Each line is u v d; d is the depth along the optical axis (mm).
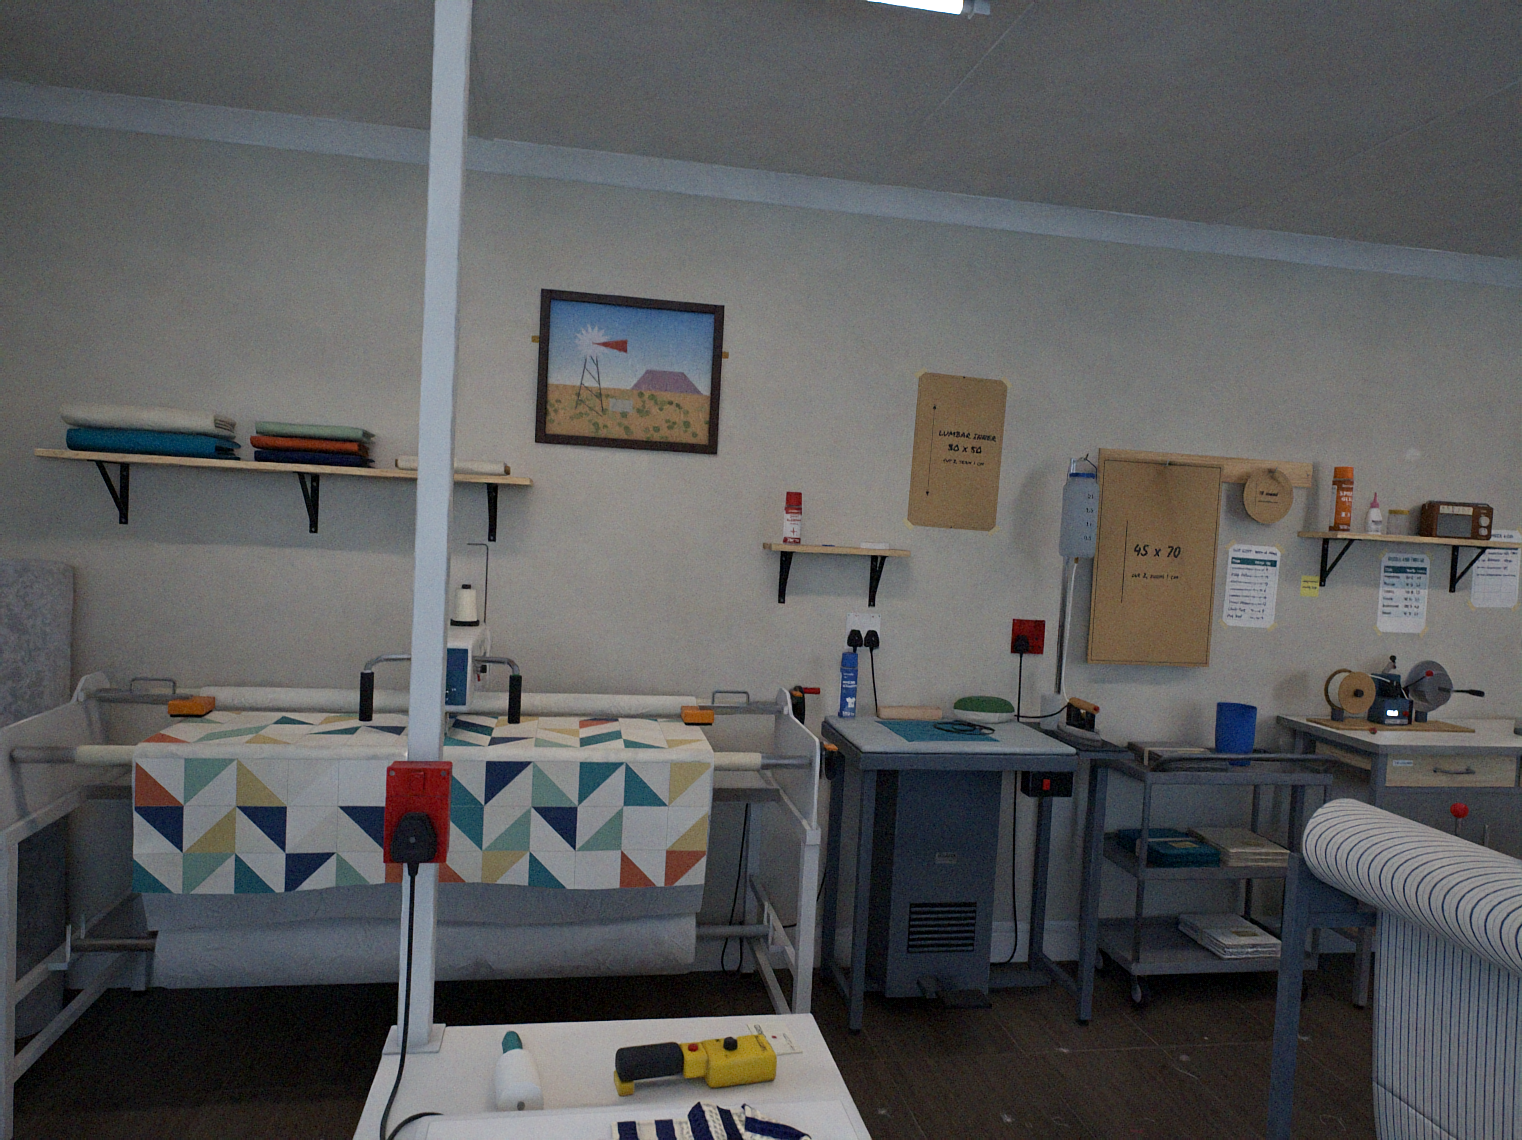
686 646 3327
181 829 2296
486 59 2522
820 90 2598
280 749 2338
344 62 2582
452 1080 1240
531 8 2254
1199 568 3571
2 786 2219
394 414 3122
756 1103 1103
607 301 3199
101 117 2917
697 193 3244
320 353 3074
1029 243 3462
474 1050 1312
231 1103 2505
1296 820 3679
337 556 3116
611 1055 1317
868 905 2990
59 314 2940
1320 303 3675
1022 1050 2971
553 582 3238
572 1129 1038
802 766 2568
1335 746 3509
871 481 3409
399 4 2268
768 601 3368
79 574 2989
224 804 2309
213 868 2316
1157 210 3390
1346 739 3393
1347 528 3597
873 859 3300
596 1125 1047
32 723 2333
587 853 2463
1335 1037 3152
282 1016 2939
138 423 2776
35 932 2756
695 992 3225
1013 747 3003
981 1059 2906
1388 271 3711
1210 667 3678
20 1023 2741
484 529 3190
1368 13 2090
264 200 3022
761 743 3391
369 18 2341
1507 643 3903
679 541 3303
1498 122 2574
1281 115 2601
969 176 3163
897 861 3104
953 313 3427
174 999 3004
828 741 3433
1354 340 3709
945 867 3134
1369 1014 3323
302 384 3070
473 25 2348
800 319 3334
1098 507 3488
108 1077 2588
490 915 2543
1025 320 3475
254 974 2480
